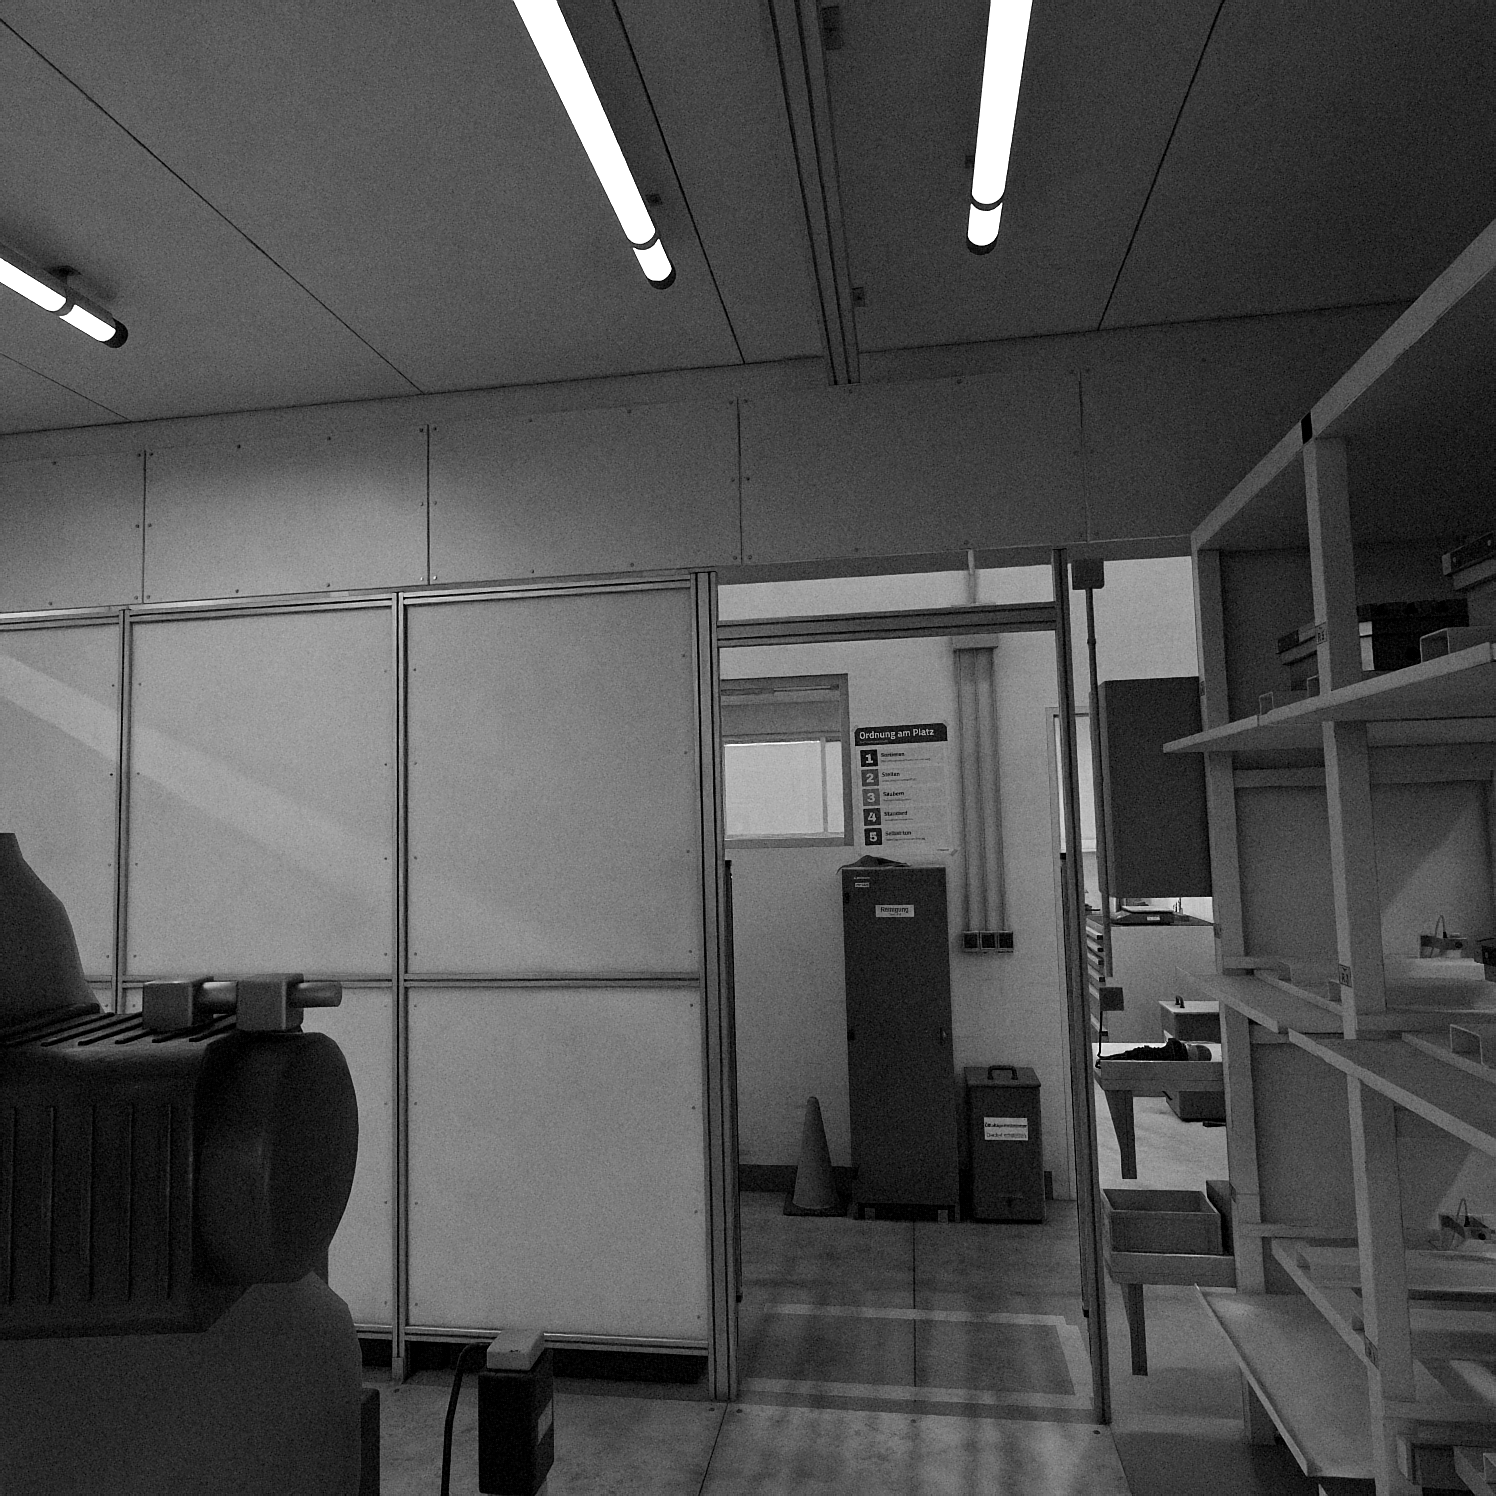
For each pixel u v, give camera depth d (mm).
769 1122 4808
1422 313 1650
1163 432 3058
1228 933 2870
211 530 3517
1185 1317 3479
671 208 2479
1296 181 2439
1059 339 3169
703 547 3248
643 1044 3182
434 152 2254
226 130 2166
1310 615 2942
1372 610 2261
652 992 3189
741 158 2301
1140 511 3052
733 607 5011
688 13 1888
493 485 3371
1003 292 2915
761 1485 2640
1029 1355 3259
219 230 2520
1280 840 2911
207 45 1934
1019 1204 4321
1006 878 4724
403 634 3384
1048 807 4718
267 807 3431
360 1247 3273
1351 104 2179
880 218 2543
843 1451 2774
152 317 2927
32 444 3702
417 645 3391
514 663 3335
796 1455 2762
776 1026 4835
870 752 4859
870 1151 4409
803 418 3229
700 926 3163
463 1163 3242
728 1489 2628
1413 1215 2792
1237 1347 2515
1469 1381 2375
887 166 2343
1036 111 2174
